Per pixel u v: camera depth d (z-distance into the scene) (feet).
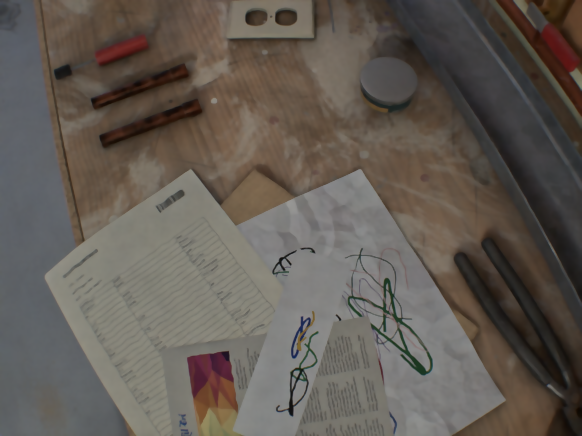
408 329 1.763
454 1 2.341
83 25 2.361
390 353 1.734
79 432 4.321
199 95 2.169
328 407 1.664
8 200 5.236
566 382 1.651
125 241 1.921
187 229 1.921
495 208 1.940
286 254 1.877
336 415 1.654
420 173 2.004
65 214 5.154
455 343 1.736
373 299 1.806
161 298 1.826
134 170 2.040
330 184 1.985
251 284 1.837
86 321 1.815
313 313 1.789
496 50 2.199
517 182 1.969
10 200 5.235
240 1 2.341
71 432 4.320
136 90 2.144
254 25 2.312
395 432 1.629
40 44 2.330
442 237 1.902
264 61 2.228
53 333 4.680
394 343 1.746
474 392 1.671
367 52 2.236
